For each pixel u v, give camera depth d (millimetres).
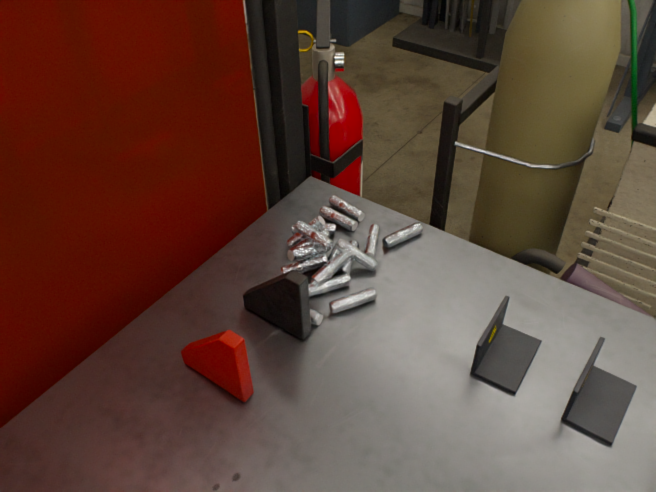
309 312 679
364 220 848
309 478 576
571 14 896
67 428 622
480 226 1217
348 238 821
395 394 641
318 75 944
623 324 701
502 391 640
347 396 641
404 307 729
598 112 1015
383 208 866
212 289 759
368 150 2522
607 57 934
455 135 1060
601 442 594
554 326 701
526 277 759
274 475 579
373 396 640
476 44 3103
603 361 664
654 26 2501
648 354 669
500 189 1122
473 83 2910
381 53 3170
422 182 2352
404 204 2257
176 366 675
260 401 639
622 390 631
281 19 824
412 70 3024
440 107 2757
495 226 1177
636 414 616
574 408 617
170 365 676
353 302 721
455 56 3037
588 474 571
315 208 870
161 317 728
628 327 697
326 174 1008
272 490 568
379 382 652
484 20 2859
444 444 597
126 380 663
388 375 658
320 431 612
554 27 912
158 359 683
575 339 687
